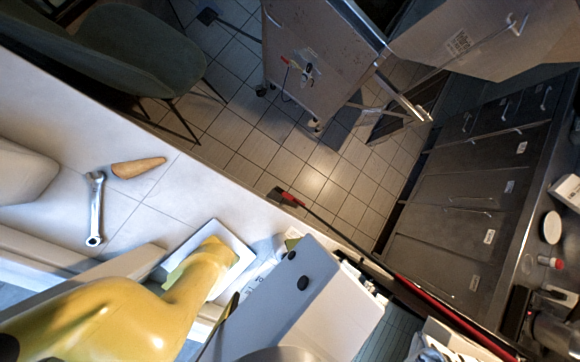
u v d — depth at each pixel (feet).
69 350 0.514
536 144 3.118
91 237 1.225
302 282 0.195
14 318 0.429
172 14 3.003
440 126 5.729
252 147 4.173
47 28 1.705
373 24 1.757
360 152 5.123
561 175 2.891
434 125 6.099
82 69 1.580
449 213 3.769
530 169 2.986
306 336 0.170
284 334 0.164
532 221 2.597
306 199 4.581
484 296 2.592
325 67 2.495
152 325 0.638
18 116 1.150
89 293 0.558
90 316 0.543
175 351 0.665
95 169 1.266
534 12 1.152
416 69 5.862
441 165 4.698
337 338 0.181
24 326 0.414
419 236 4.064
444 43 1.539
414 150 5.784
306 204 4.580
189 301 0.834
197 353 0.250
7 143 1.055
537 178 2.800
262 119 4.255
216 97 3.945
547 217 2.702
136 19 2.249
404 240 4.412
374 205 5.254
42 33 1.232
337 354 0.180
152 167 1.343
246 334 0.201
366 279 1.410
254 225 1.606
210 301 1.449
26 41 1.255
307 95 3.314
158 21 2.348
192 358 0.249
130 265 1.057
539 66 5.523
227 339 0.222
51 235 1.191
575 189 2.605
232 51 4.061
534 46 1.280
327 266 0.194
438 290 3.187
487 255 2.841
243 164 4.105
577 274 2.453
